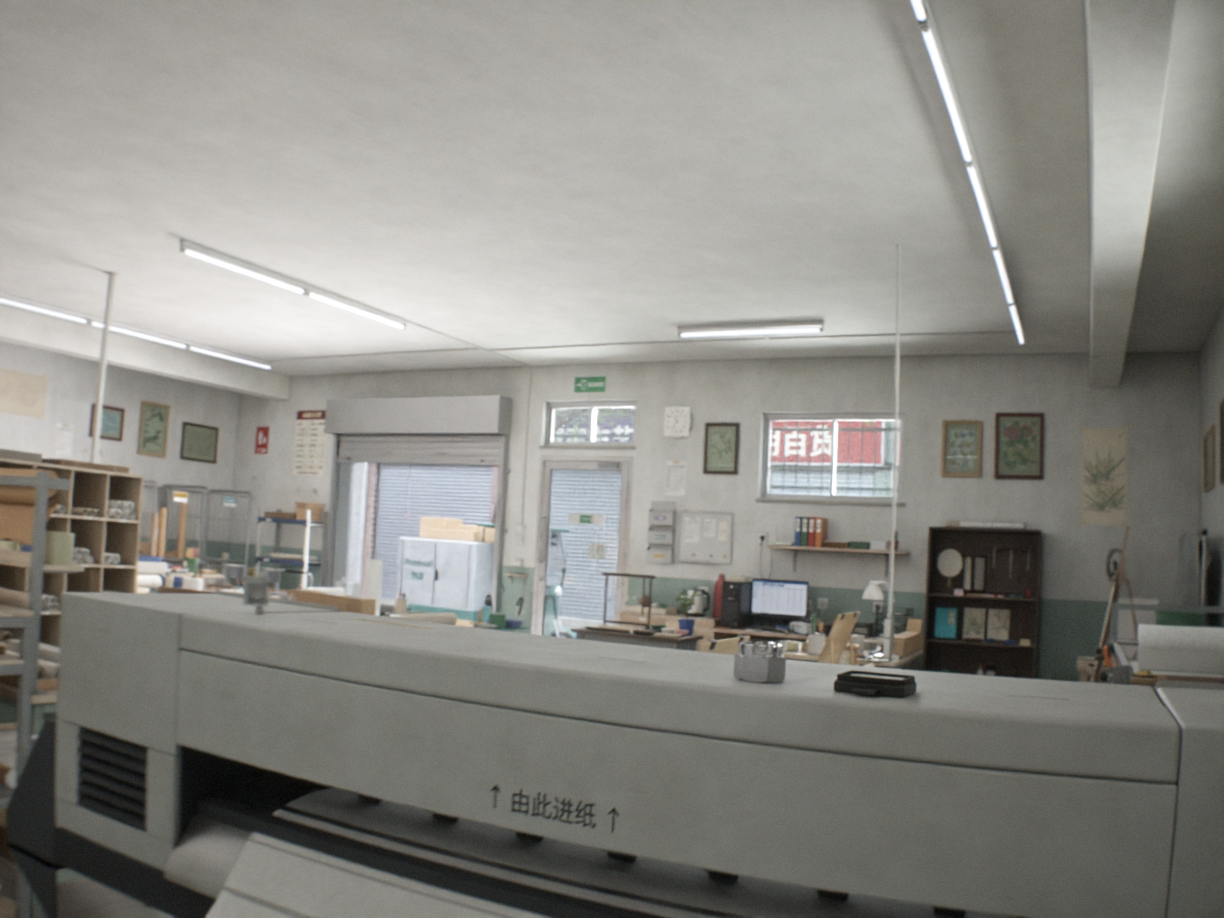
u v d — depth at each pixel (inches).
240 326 347.63
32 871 54.08
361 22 133.39
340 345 375.43
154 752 49.38
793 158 174.16
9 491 121.91
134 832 49.77
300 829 46.95
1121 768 29.55
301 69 148.13
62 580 237.50
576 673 38.69
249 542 460.02
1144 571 290.53
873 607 328.55
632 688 37.54
